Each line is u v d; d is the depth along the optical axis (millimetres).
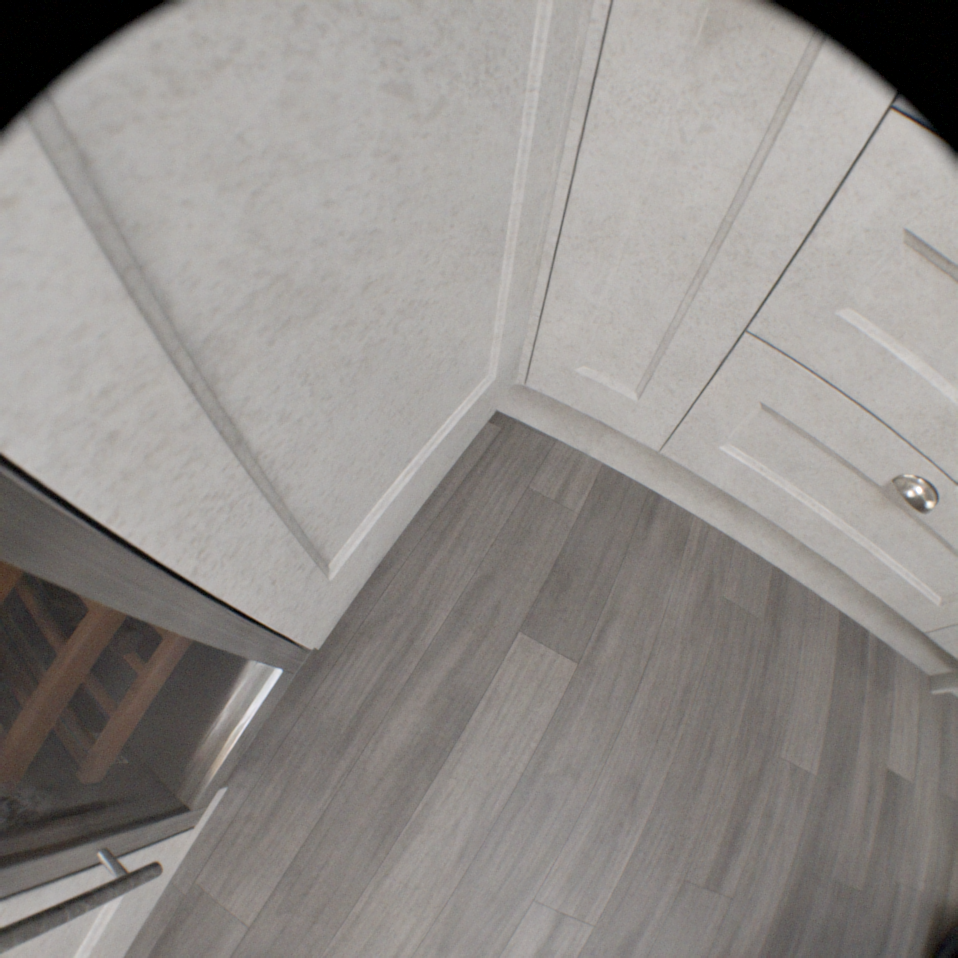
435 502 766
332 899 460
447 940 445
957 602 451
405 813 530
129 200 91
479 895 480
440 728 592
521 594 697
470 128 216
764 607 716
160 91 73
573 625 678
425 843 512
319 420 289
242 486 236
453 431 560
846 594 680
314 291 208
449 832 522
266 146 121
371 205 199
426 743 580
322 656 626
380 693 608
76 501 131
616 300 486
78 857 191
